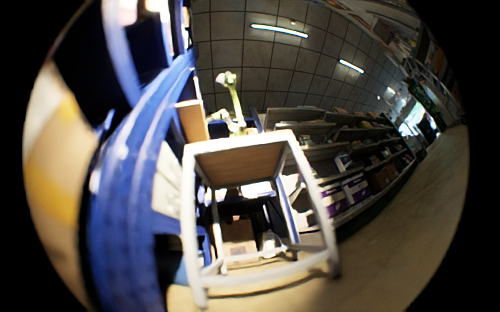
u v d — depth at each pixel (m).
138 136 0.259
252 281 0.262
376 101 3.396
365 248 0.319
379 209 0.714
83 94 0.149
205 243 0.748
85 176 0.243
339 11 0.957
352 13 0.742
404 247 0.109
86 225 0.165
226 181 0.908
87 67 0.102
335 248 0.295
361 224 0.663
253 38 1.797
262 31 1.682
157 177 0.372
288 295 0.244
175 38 0.553
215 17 1.326
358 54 1.903
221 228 0.996
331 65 2.326
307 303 0.163
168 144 0.741
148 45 0.340
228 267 0.774
